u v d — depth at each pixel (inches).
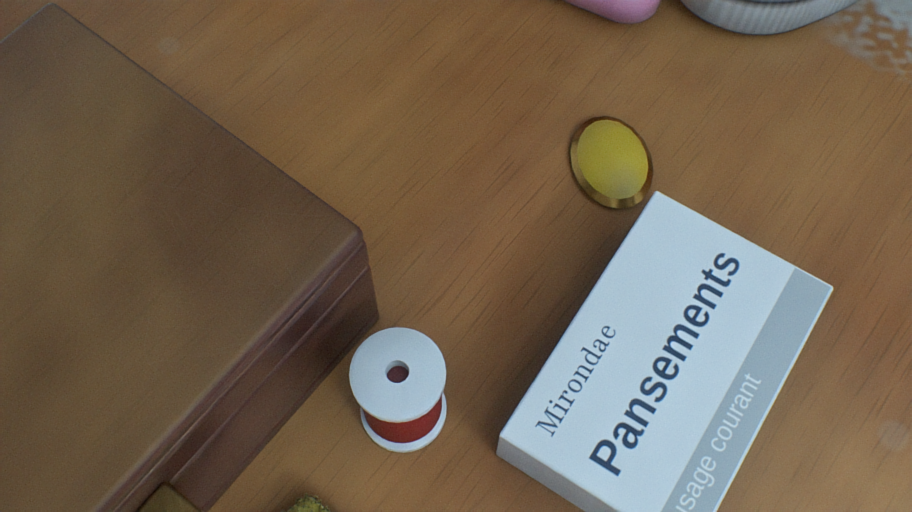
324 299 10.91
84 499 9.39
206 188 10.84
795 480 12.30
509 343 13.02
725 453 11.39
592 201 13.94
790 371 12.90
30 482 9.45
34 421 9.71
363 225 13.74
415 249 13.59
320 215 10.72
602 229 13.76
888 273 13.52
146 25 15.15
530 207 13.89
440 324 13.12
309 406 12.62
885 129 14.52
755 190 14.05
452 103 14.62
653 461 11.34
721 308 12.16
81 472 9.50
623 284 12.28
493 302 13.27
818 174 14.18
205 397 9.87
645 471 11.29
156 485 10.09
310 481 12.22
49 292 10.29
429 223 13.76
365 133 14.37
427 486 12.21
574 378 11.75
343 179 14.04
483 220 13.79
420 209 13.85
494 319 13.16
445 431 12.51
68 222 10.64
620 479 11.24
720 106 14.65
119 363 9.97
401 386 11.00
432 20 15.26
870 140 14.43
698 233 12.59
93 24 15.15
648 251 12.47
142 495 9.93
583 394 11.66
